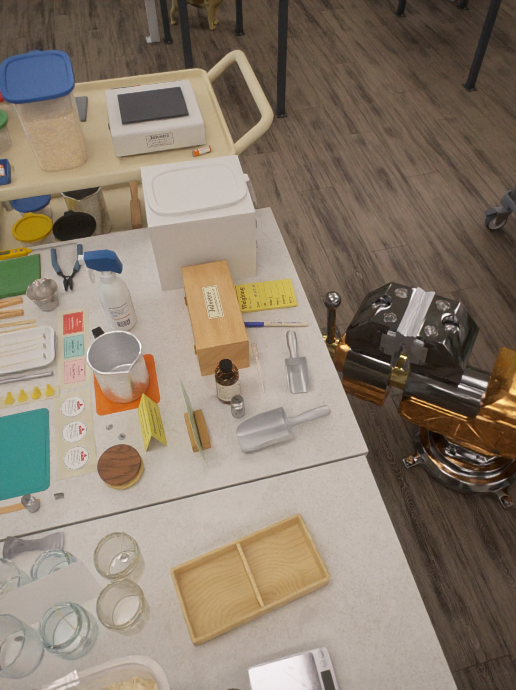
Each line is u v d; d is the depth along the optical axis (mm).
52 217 1782
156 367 1154
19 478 1002
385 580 895
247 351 1106
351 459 1026
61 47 3616
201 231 1166
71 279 1294
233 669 819
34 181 1331
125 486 979
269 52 3565
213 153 1400
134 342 1078
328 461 1026
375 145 2923
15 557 918
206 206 1153
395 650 834
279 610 868
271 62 3483
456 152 2884
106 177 1318
